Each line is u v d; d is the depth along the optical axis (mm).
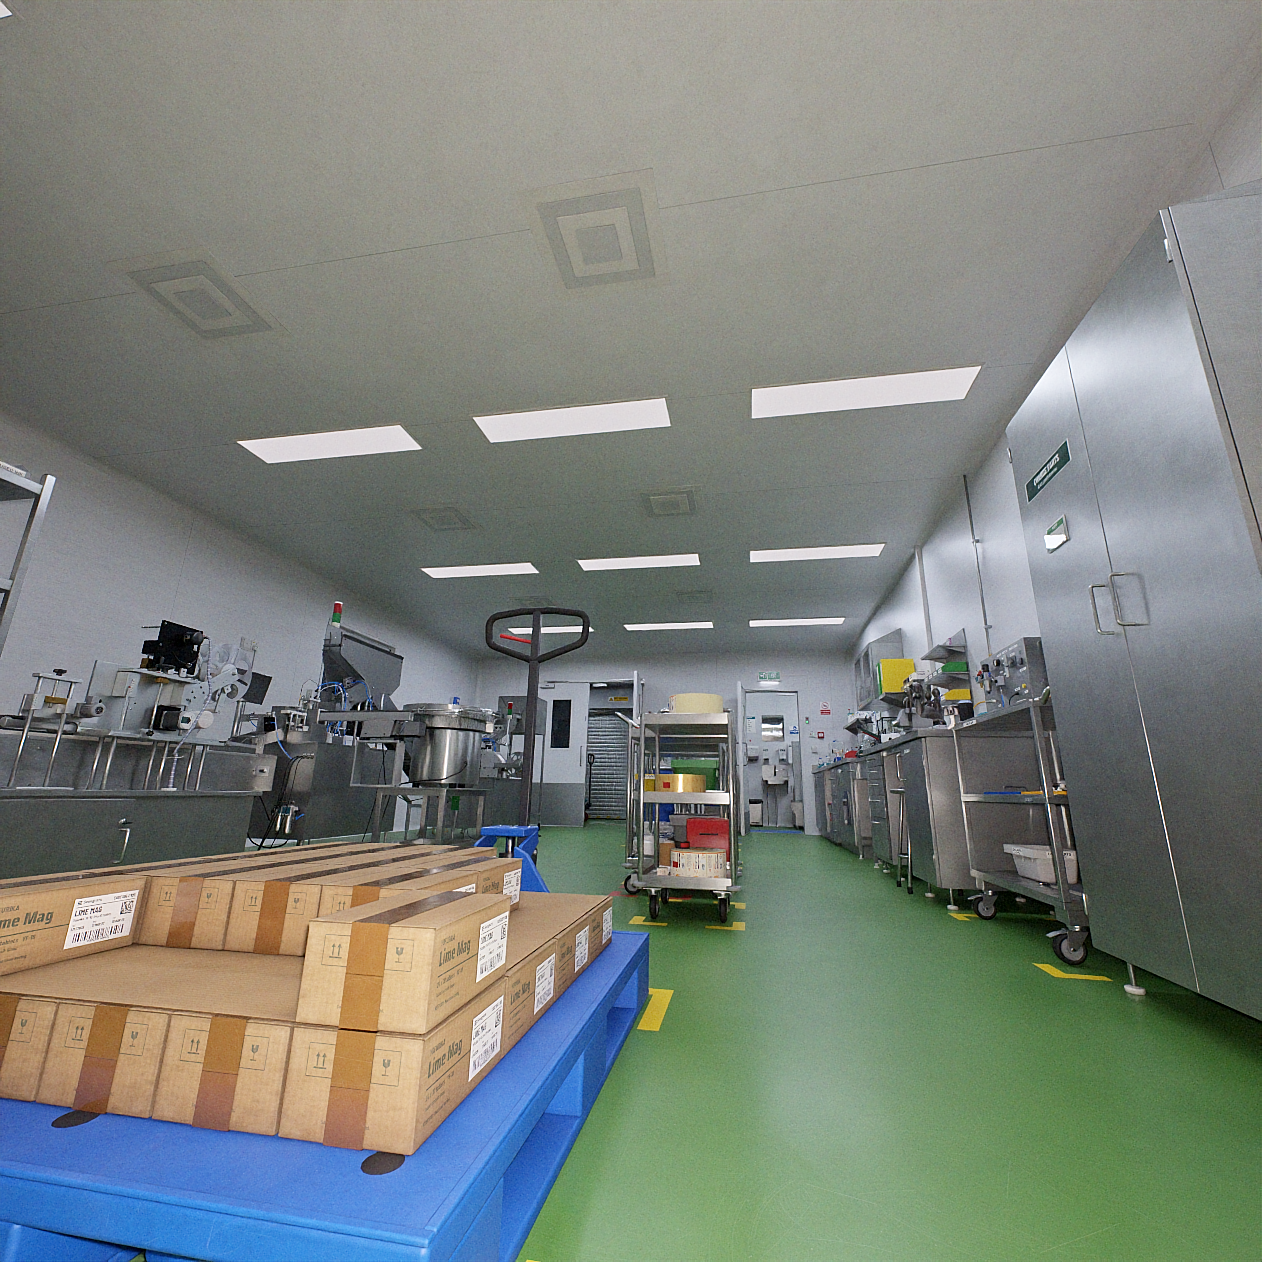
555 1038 939
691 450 3893
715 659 9373
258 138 2067
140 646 4431
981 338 2900
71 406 3563
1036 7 1686
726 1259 698
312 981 696
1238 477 1229
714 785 3696
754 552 5480
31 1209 574
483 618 7804
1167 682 1442
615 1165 870
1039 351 2976
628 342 2970
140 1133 663
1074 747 1860
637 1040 1310
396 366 3171
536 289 2667
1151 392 1466
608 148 2077
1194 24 1716
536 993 999
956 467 4032
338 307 2788
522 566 5933
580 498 4560
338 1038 673
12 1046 743
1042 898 2125
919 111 1946
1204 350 1311
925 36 1755
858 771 5178
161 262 2559
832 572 5965
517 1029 918
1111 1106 1066
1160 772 1476
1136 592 1545
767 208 2278
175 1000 750
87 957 927
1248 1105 1079
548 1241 720
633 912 2709
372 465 4150
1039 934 2425
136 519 4430
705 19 1726
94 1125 676
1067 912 1989
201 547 4957
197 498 4679
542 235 2400
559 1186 821
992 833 2959
